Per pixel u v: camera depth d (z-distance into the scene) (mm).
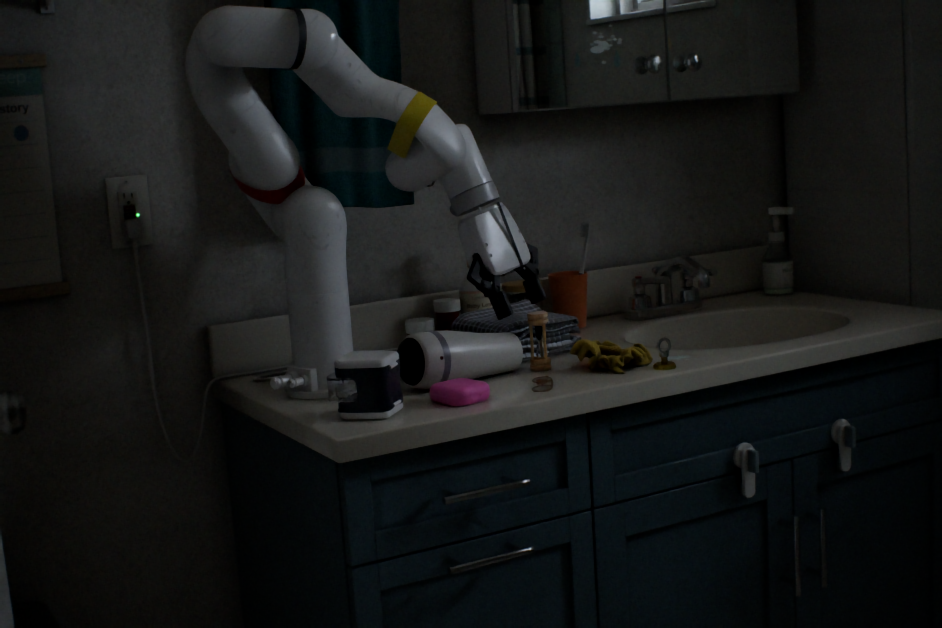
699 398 2041
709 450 2071
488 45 2338
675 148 2625
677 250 2651
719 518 2095
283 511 1999
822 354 2124
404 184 2029
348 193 2195
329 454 1759
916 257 2458
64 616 2126
